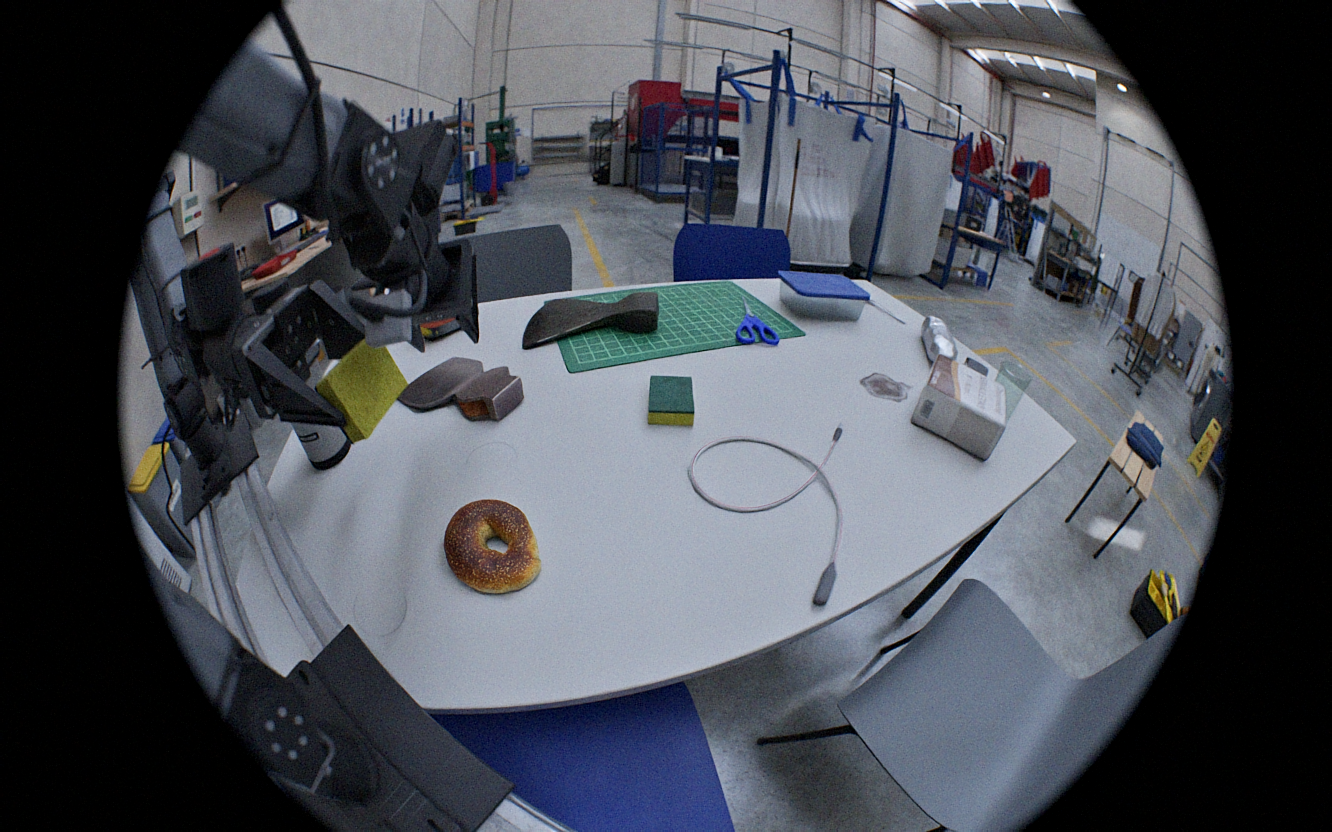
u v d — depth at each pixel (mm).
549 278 1272
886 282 3709
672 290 905
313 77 84
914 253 3655
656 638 298
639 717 443
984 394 508
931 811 249
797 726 734
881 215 3127
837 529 399
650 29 8709
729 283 970
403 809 99
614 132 10593
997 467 477
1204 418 1506
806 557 371
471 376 562
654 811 320
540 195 7128
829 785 576
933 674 466
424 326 660
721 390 600
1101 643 639
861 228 3707
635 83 6203
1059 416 1932
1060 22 3413
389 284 252
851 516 414
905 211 3298
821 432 533
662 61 9504
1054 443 526
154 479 452
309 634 191
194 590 523
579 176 10401
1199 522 806
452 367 593
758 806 550
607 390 583
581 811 309
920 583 1073
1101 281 5862
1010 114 12075
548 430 504
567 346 674
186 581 496
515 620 296
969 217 3774
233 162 74
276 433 1364
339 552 305
